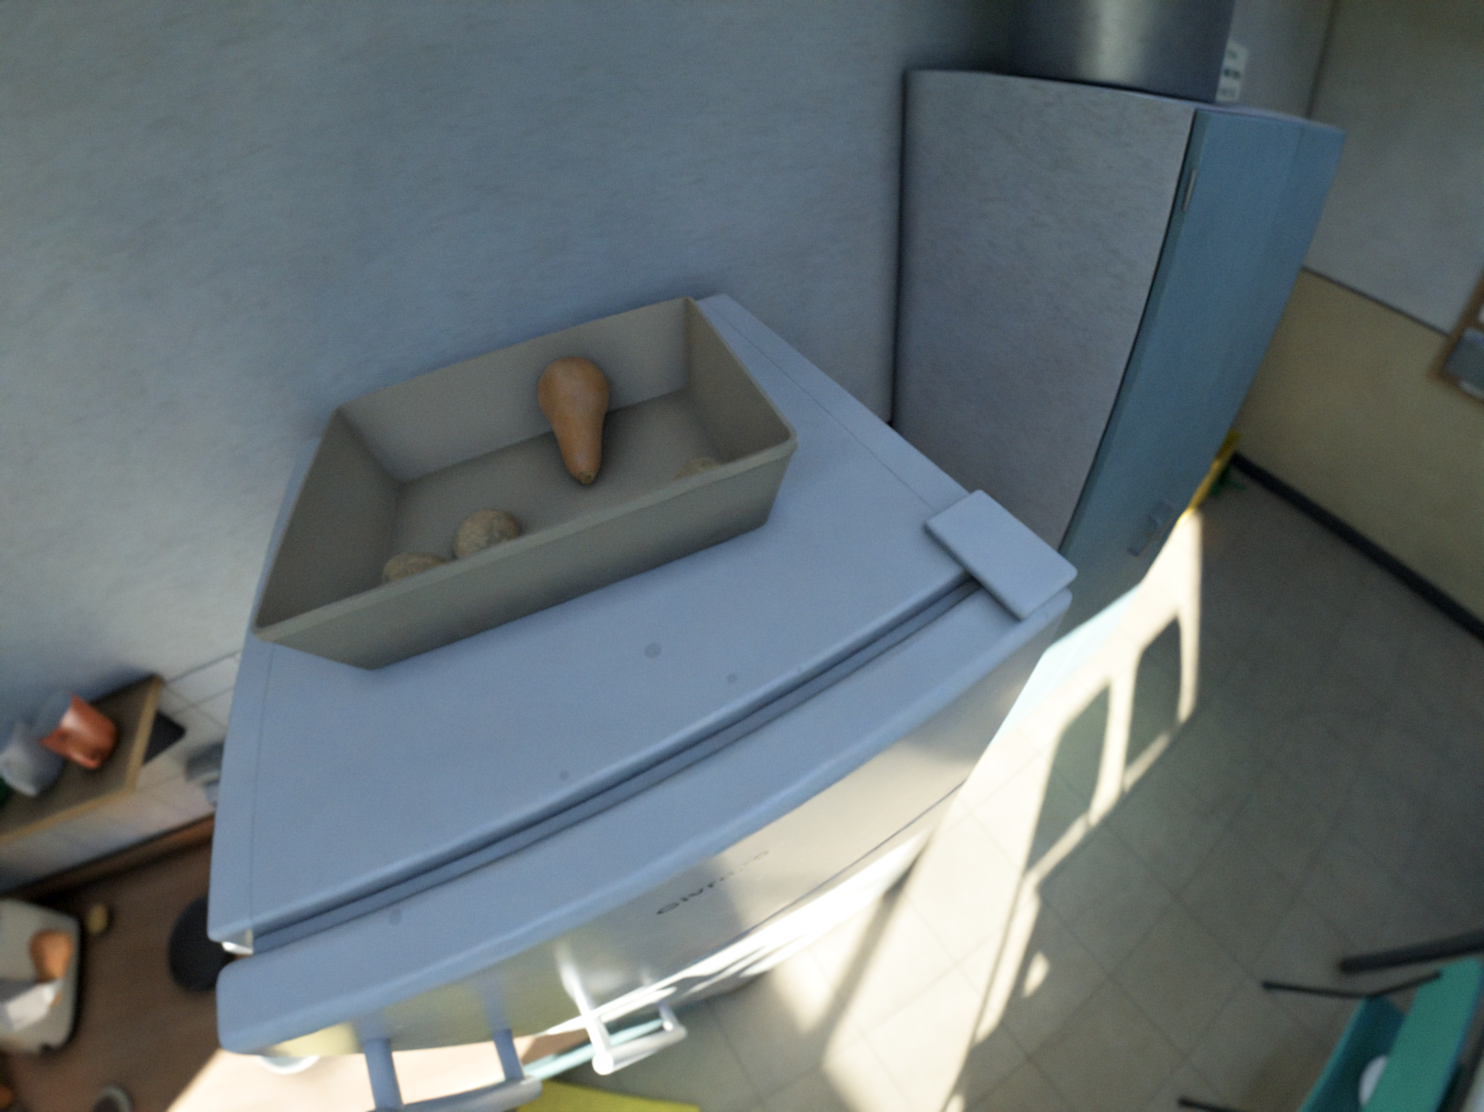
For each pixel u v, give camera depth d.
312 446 0.491
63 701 0.344
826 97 0.689
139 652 0.455
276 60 0.330
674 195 0.654
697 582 0.357
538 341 0.461
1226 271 0.623
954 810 1.512
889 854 0.668
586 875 0.213
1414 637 1.710
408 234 0.495
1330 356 2.044
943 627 0.328
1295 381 2.242
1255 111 0.608
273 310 0.438
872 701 0.291
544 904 0.199
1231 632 1.908
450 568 0.256
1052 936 1.176
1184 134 0.437
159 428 0.397
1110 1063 0.877
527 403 0.474
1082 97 0.513
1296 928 1.030
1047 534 0.837
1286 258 0.802
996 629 0.324
